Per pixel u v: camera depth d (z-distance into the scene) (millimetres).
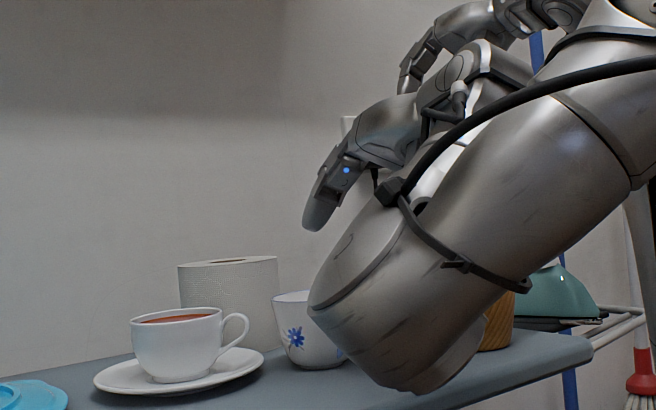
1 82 664
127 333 722
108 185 720
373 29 954
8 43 670
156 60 761
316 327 545
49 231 682
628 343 1282
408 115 443
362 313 263
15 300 659
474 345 282
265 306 661
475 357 558
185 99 779
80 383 585
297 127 867
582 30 261
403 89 718
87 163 708
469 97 377
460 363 279
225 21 816
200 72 792
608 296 1252
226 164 804
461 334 268
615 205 259
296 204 859
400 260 263
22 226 667
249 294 649
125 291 723
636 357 1195
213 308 584
